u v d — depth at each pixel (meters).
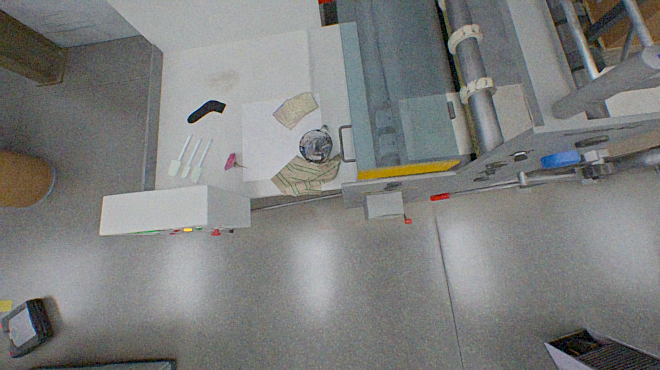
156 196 0.874
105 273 2.261
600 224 1.906
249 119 1.303
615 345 1.557
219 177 1.253
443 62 1.251
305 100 1.272
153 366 1.875
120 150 2.519
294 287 2.055
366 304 1.968
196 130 1.325
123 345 2.108
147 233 0.990
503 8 0.688
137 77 2.690
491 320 1.852
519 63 0.651
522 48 0.640
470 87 0.906
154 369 1.826
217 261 2.171
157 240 2.273
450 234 2.009
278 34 1.397
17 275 2.352
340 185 1.176
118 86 2.692
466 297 1.902
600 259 1.858
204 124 1.327
